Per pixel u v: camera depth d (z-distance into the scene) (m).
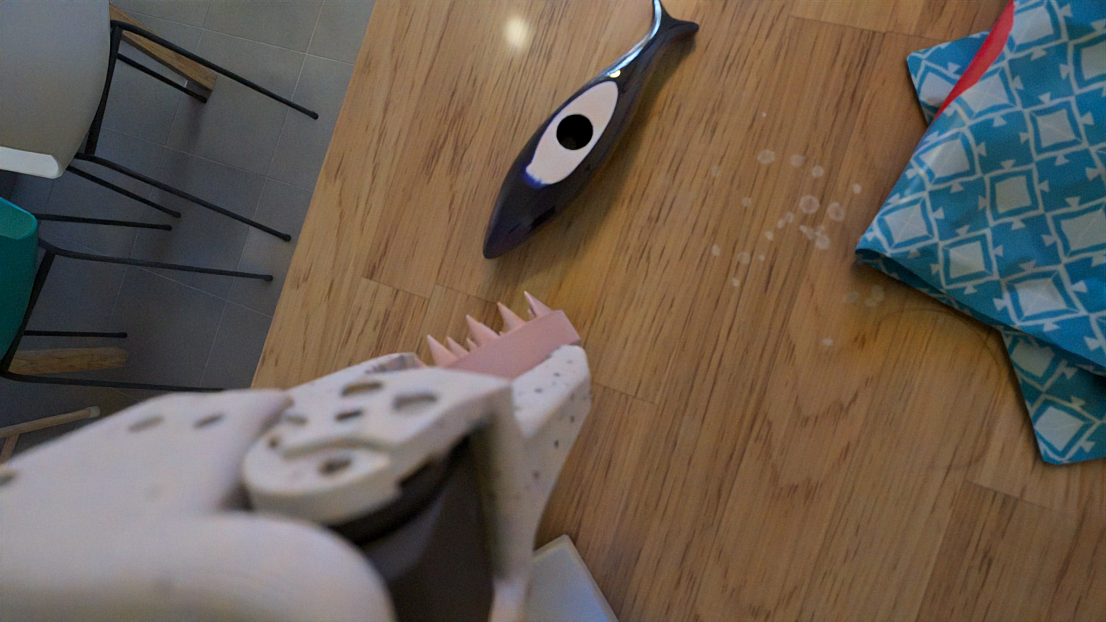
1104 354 0.136
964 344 0.154
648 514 0.170
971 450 0.152
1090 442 0.143
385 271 0.194
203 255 1.290
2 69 0.636
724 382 0.167
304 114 1.251
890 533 0.155
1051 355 0.145
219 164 1.295
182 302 1.295
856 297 0.160
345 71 1.234
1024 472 0.149
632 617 0.169
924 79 0.158
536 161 0.159
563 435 0.076
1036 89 0.142
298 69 1.262
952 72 0.156
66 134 0.749
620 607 0.170
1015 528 0.148
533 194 0.160
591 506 0.174
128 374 1.317
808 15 0.168
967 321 0.154
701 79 0.174
